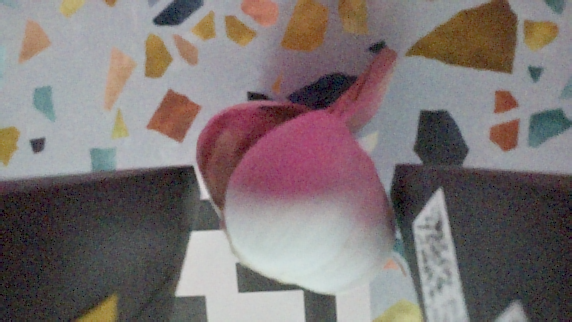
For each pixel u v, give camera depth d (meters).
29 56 0.131
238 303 0.137
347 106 0.106
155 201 0.073
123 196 0.060
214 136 0.099
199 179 0.133
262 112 0.101
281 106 0.100
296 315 0.136
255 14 0.125
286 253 0.078
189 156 0.132
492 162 0.127
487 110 0.125
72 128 0.133
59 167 0.135
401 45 0.124
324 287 0.090
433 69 0.124
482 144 0.126
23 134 0.134
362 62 0.125
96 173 0.067
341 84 0.127
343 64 0.126
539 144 0.125
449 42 0.123
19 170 0.136
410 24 0.123
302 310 0.136
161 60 0.129
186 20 0.127
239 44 0.127
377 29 0.124
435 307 0.072
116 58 0.130
